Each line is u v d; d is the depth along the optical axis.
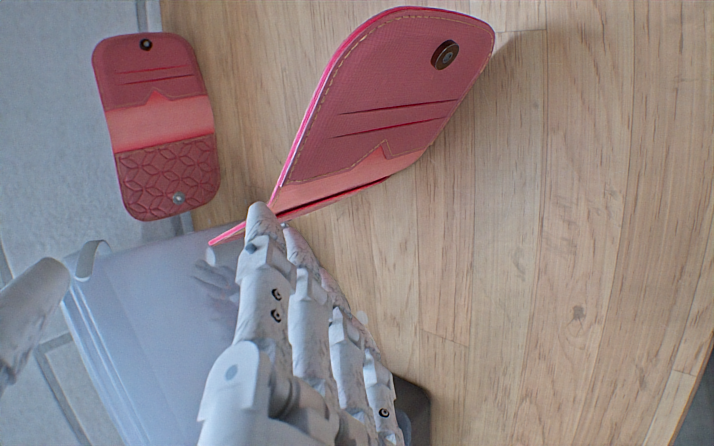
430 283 0.276
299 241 0.156
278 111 0.333
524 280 0.225
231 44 0.352
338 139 0.164
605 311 0.195
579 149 0.182
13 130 0.351
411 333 0.304
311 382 0.104
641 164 0.163
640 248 0.174
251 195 0.402
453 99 0.205
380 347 0.334
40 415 0.411
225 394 0.078
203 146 0.408
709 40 0.126
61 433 0.433
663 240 0.165
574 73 0.172
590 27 0.159
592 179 0.182
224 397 0.078
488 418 0.275
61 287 0.076
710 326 0.156
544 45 0.177
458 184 0.238
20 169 0.365
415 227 0.270
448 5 0.204
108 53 0.338
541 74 0.183
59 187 0.401
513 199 0.216
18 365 0.061
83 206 0.426
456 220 0.246
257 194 0.393
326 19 0.266
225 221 0.459
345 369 0.125
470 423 0.289
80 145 0.411
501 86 0.200
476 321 0.258
